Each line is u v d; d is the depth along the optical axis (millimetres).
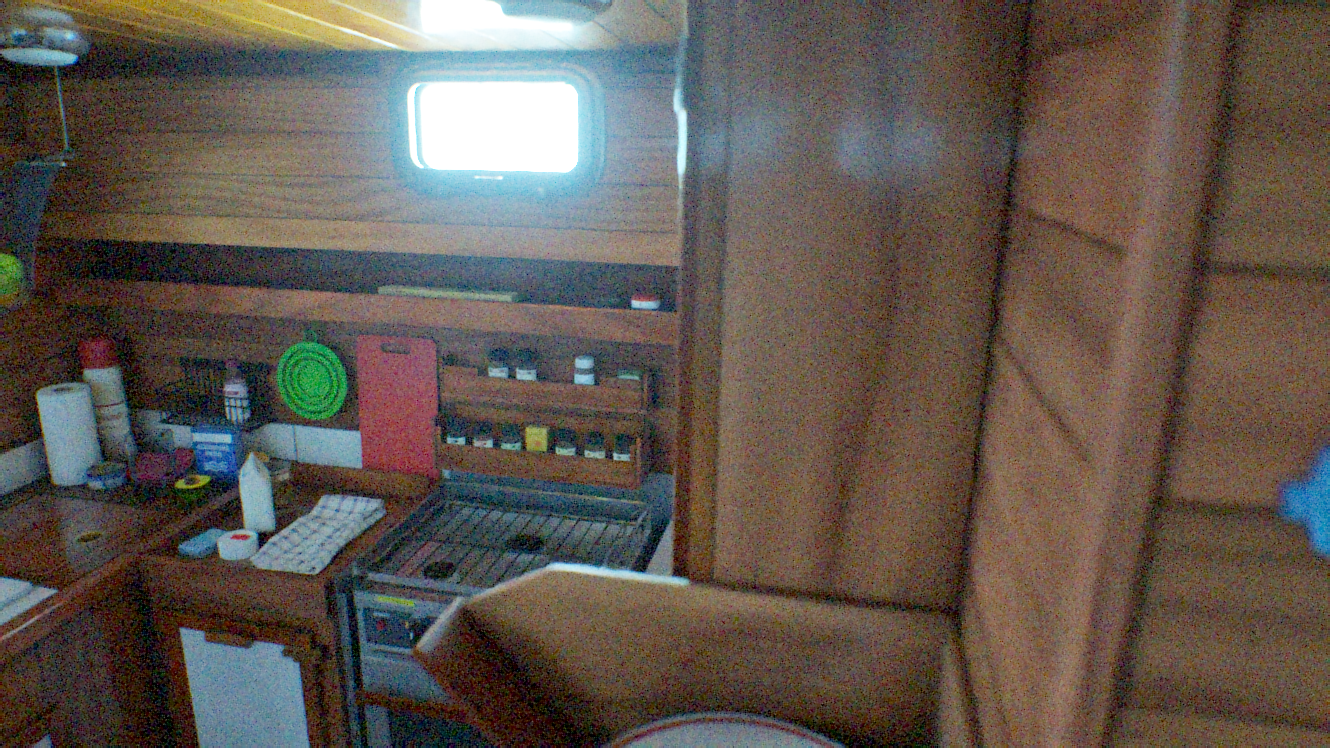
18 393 2086
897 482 649
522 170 1791
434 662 681
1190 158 285
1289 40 275
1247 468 312
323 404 2194
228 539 1860
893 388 632
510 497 2207
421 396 2171
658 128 1731
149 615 1918
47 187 1793
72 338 2231
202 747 1881
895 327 620
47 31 1548
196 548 1836
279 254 2170
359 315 1984
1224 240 295
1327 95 276
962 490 640
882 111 584
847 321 626
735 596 688
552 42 1582
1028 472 464
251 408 2314
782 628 686
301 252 2155
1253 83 280
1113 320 338
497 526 2063
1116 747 351
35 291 2112
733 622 694
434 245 1900
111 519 1938
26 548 1792
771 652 694
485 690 703
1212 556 323
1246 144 285
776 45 588
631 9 1275
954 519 647
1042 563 418
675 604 701
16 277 1766
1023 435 483
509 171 1797
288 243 1976
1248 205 290
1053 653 386
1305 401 302
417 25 1445
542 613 731
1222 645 331
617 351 2047
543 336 2077
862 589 678
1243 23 276
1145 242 296
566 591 720
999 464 545
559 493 2051
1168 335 301
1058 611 383
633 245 1804
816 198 609
